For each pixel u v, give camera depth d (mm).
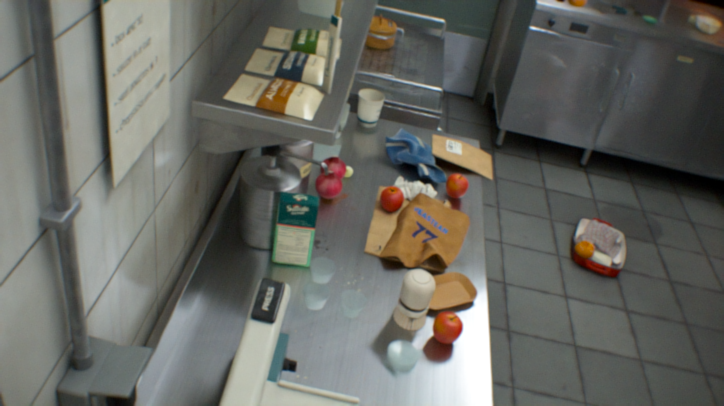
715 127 3650
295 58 1315
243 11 1444
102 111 819
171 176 1166
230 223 1614
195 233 1421
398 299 1503
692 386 2667
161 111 999
